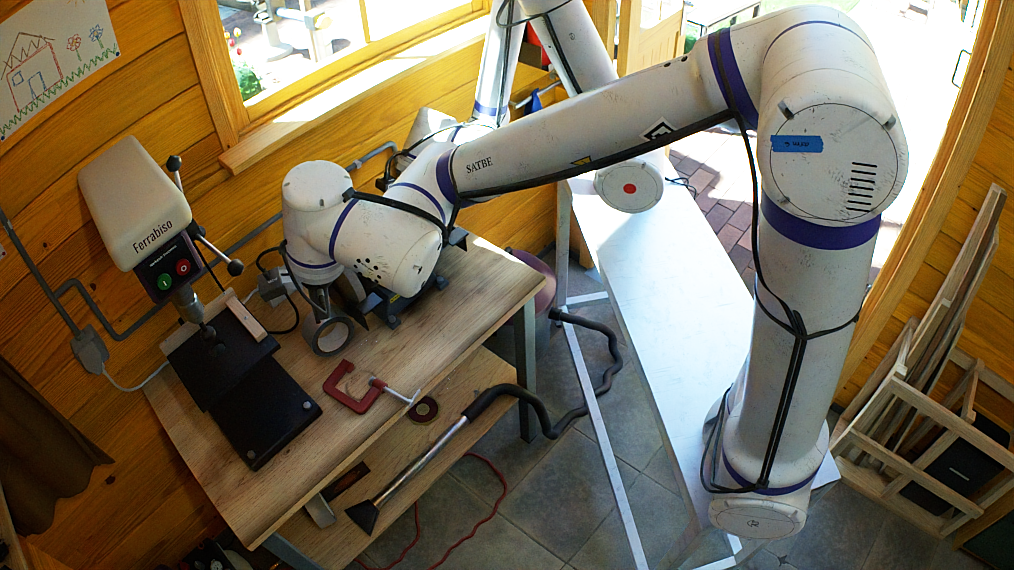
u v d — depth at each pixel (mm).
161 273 733
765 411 607
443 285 1313
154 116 894
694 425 1095
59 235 808
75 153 772
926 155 3187
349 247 716
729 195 2803
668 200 1562
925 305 1422
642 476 1818
